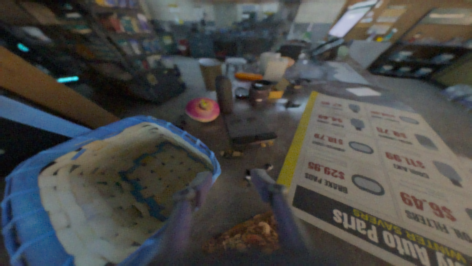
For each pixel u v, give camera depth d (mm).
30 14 1178
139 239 112
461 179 212
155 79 1724
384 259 136
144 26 1355
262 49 3906
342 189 194
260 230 144
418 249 143
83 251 91
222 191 195
